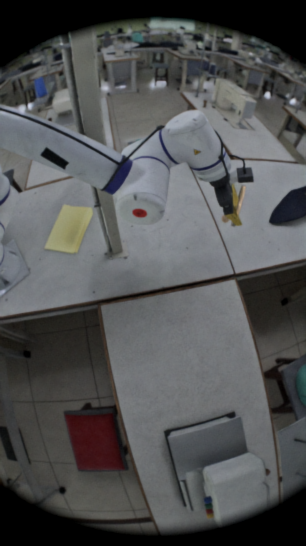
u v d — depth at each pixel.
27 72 2.600
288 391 1.014
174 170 1.161
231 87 1.258
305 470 0.343
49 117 1.462
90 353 1.503
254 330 1.591
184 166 1.178
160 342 0.821
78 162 0.381
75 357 1.486
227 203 0.569
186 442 0.571
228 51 3.058
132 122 2.589
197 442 0.570
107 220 0.745
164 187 0.461
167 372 0.779
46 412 1.310
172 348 0.814
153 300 0.882
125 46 2.803
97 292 0.888
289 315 1.637
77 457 0.825
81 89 0.324
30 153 0.347
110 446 0.864
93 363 1.477
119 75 2.648
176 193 1.093
